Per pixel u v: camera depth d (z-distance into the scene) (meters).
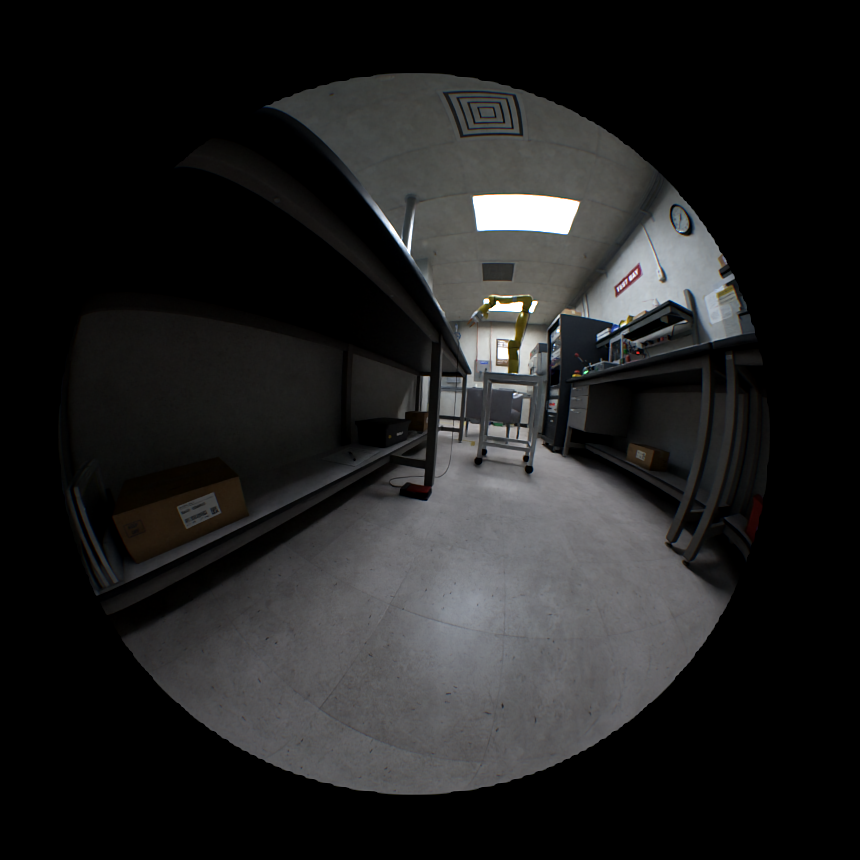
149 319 0.211
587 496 0.936
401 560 0.563
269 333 0.705
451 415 5.212
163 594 0.153
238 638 0.190
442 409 5.277
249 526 0.365
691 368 0.300
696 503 0.308
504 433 3.368
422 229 1.663
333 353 1.144
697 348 0.225
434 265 2.425
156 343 0.265
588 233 1.015
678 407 0.675
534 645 0.245
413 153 0.634
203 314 0.361
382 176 0.887
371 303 0.605
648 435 1.041
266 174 0.073
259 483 0.578
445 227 1.598
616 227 0.707
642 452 0.868
